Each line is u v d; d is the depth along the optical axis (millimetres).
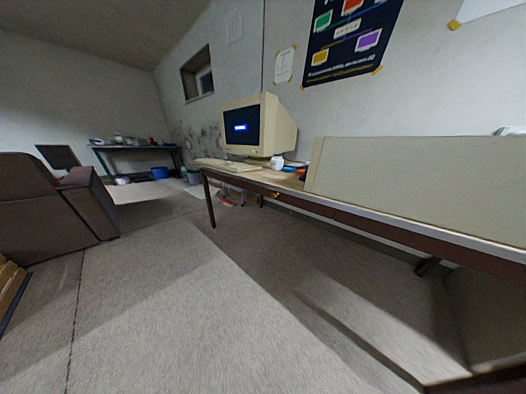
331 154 319
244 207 1581
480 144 189
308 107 944
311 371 452
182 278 743
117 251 908
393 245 901
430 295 696
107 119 2210
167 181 2488
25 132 1783
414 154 233
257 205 1642
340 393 413
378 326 570
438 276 801
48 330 528
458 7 497
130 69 2178
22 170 644
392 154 251
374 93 713
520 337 394
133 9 1210
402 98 657
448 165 213
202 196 1842
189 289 689
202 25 1275
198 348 494
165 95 2335
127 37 1546
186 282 723
